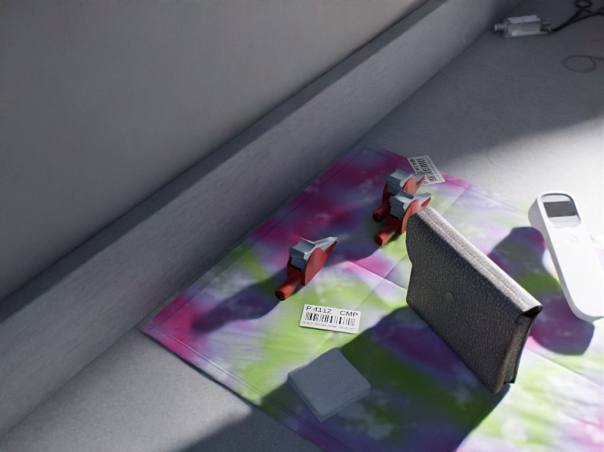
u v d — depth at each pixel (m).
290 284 0.636
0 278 0.504
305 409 0.555
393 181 0.707
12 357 0.515
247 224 0.706
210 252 0.672
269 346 0.602
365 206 0.738
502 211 0.730
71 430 0.545
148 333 0.614
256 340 0.607
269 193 0.716
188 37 0.561
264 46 0.646
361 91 0.789
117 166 0.554
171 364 0.591
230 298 0.644
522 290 0.508
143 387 0.574
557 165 0.790
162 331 0.616
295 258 0.639
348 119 0.791
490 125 0.851
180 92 0.579
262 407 0.557
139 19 0.512
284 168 0.720
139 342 0.608
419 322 0.620
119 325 0.603
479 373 0.567
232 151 0.645
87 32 0.479
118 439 0.538
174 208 0.600
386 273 0.665
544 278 0.658
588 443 0.530
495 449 0.527
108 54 0.502
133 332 0.617
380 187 0.762
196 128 0.614
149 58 0.536
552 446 0.529
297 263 0.643
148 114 0.559
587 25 1.044
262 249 0.692
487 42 1.008
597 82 0.922
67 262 0.539
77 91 0.493
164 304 0.641
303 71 0.716
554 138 0.829
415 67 0.880
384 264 0.674
